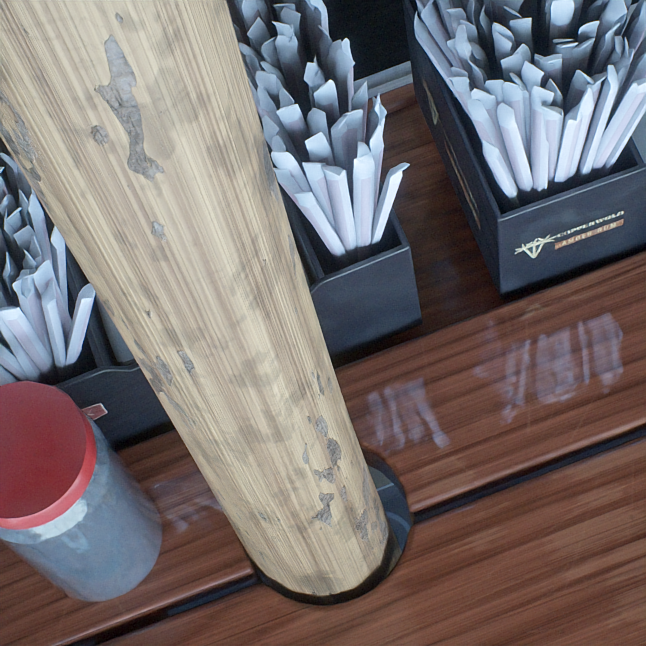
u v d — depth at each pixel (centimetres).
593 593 93.8
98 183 47.9
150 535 98.4
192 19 43.1
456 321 105.7
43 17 39.8
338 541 86.9
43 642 96.6
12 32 40.6
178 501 99.0
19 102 44.2
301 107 89.1
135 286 55.0
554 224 95.6
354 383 100.7
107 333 98.1
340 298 95.3
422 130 111.5
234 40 47.4
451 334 101.2
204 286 55.1
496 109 84.4
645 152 100.7
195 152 47.9
